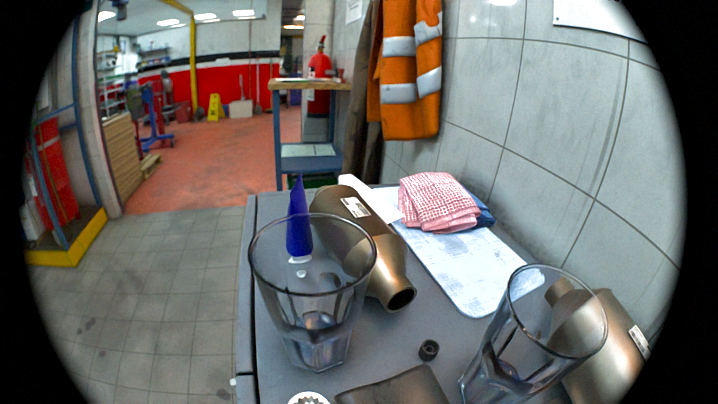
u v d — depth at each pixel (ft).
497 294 0.965
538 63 1.044
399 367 0.705
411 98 2.075
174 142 11.199
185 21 19.175
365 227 0.909
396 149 2.845
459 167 1.844
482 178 1.618
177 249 5.002
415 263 1.146
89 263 3.985
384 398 0.562
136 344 2.857
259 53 16.796
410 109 2.113
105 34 13.386
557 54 0.914
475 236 1.338
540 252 1.186
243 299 0.903
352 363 0.713
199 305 3.855
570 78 0.883
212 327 3.531
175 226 5.713
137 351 2.759
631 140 0.640
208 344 3.248
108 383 2.059
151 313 3.459
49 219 3.410
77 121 3.920
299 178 0.948
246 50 16.409
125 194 6.352
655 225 0.547
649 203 0.579
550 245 1.121
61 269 3.498
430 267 1.111
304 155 4.651
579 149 0.917
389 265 0.823
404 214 1.453
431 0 1.561
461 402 0.588
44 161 3.015
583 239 0.925
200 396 2.495
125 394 2.060
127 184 6.497
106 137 5.187
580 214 0.941
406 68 1.946
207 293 4.119
